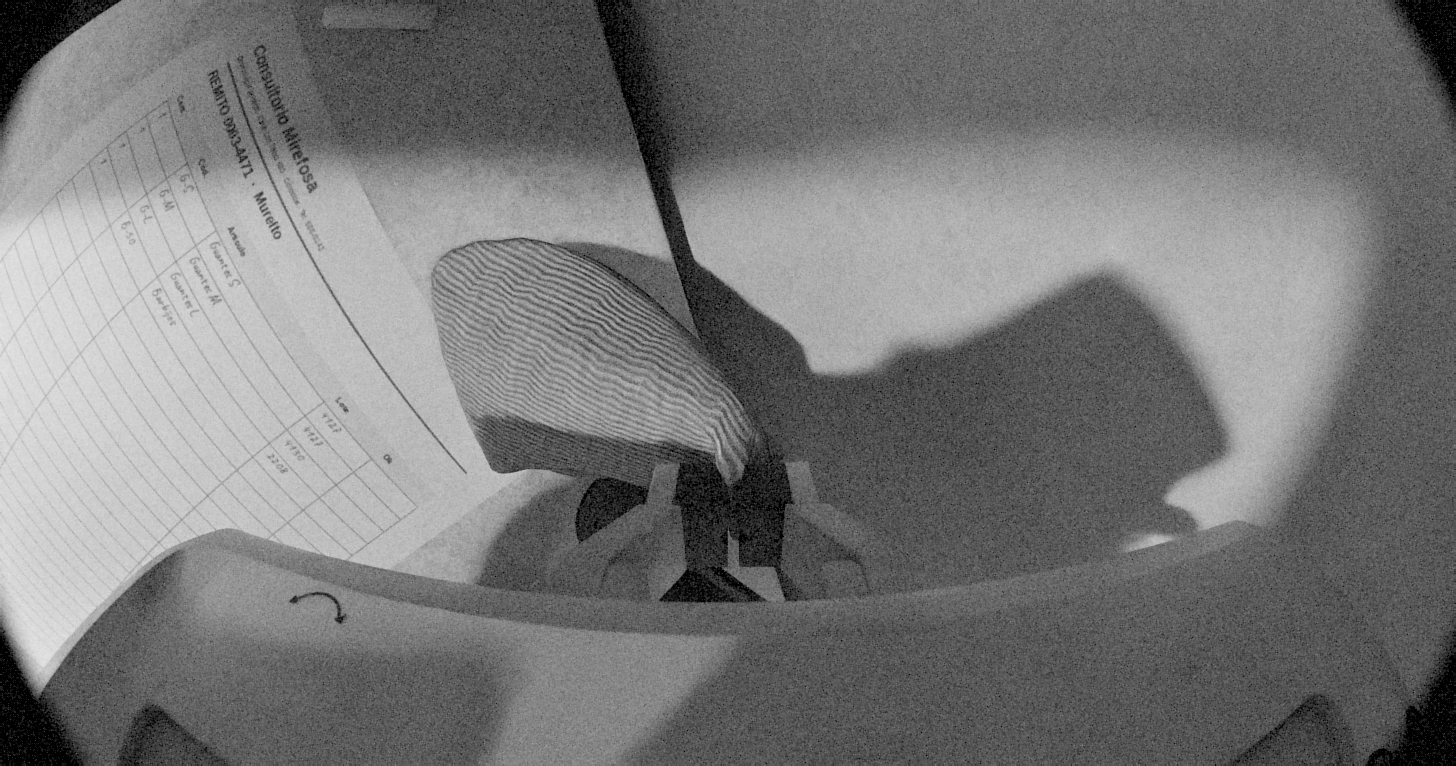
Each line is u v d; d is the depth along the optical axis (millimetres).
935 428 166
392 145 114
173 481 83
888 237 140
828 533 73
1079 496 128
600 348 112
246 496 104
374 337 128
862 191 137
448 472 154
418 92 113
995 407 141
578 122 152
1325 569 57
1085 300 101
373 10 86
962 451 161
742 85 145
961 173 110
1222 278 69
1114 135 74
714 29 137
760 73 137
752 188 171
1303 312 55
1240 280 66
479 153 134
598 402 111
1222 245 66
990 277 120
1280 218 52
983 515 167
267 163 89
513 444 134
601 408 112
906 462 187
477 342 126
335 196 107
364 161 110
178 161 66
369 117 106
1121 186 80
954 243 124
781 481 90
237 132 78
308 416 117
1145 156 71
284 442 112
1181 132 62
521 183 147
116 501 65
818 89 126
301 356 112
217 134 73
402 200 123
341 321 119
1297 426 63
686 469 94
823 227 157
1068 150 85
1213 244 68
